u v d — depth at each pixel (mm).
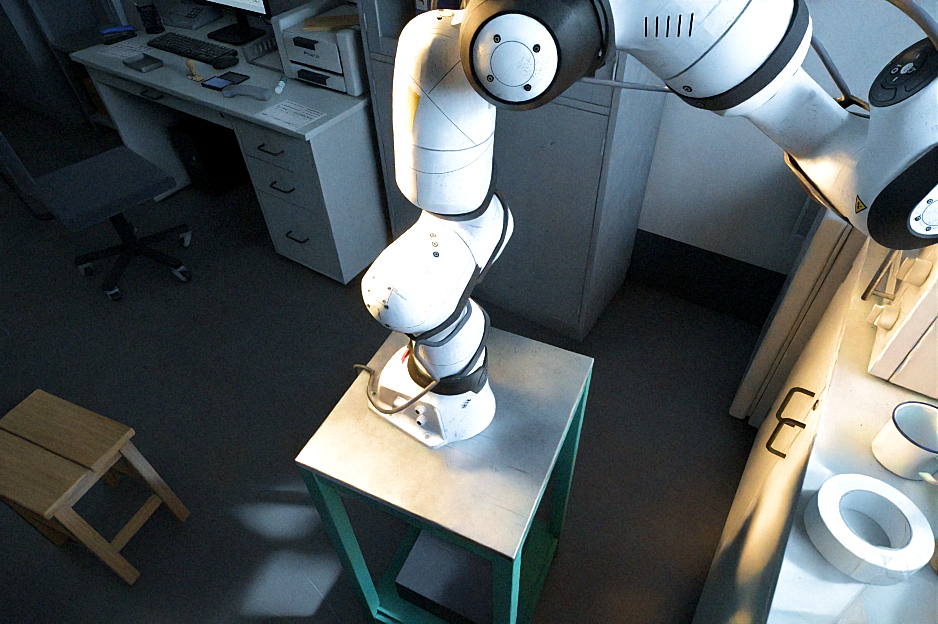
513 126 1755
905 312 903
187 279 2522
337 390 2078
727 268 2156
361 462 918
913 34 1470
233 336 2294
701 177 1999
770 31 447
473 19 441
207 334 2307
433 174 603
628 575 1582
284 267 2597
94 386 2134
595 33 447
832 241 1371
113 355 2243
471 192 631
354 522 1717
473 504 860
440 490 878
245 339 2280
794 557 777
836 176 585
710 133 1892
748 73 463
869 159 535
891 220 524
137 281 2561
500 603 941
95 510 1779
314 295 2453
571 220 1848
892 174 518
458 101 548
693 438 1884
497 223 728
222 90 2101
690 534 1658
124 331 2336
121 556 1551
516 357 1066
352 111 2040
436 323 722
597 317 2272
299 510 1751
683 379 2060
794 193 1859
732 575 1119
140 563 1656
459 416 911
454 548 1400
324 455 930
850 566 746
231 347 2251
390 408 981
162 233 2610
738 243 2071
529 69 445
